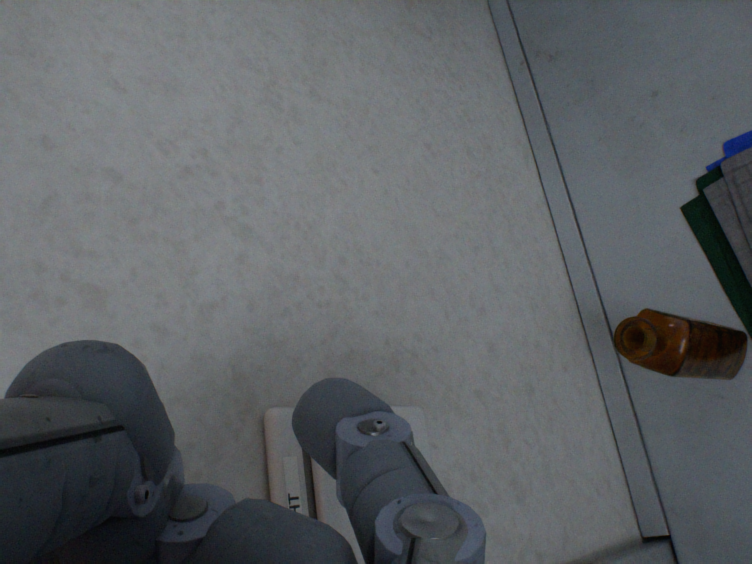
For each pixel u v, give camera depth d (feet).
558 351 1.233
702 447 1.108
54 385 0.248
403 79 1.237
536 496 1.011
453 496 0.885
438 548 0.280
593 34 1.408
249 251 0.809
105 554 0.275
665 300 1.199
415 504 0.313
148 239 0.716
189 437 0.657
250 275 0.795
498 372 1.071
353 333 0.877
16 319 0.586
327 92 1.053
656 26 1.287
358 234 0.965
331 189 0.963
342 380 0.468
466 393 0.992
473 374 1.023
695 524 1.098
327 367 0.821
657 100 1.265
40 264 0.621
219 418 0.689
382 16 1.280
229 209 0.813
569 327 1.301
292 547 0.280
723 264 1.115
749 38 1.135
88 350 0.266
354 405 0.427
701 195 1.158
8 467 0.173
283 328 0.798
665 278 1.205
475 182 1.270
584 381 1.257
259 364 0.752
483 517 0.909
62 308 0.620
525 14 1.576
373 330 0.906
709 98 1.181
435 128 1.246
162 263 0.716
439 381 0.960
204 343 0.713
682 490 1.125
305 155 0.953
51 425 0.204
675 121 1.230
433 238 1.095
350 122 1.063
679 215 1.199
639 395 1.214
